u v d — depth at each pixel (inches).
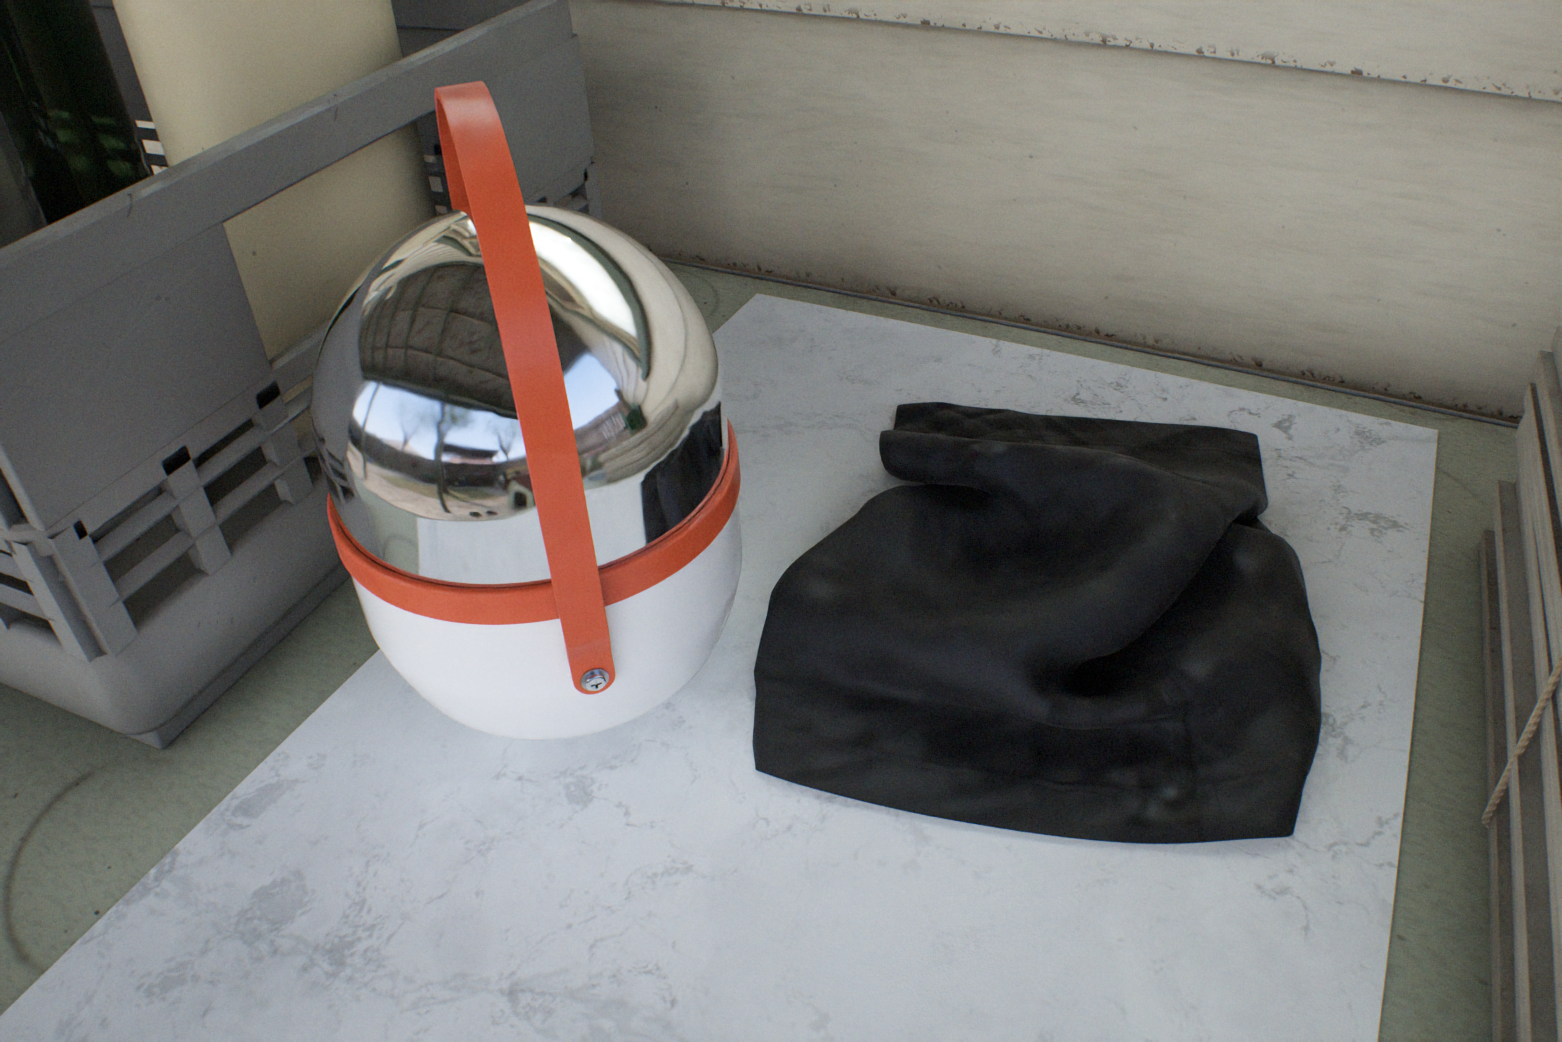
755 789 14.39
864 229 25.76
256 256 17.02
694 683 15.83
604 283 12.19
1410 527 18.06
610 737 15.10
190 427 14.02
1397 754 14.50
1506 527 16.02
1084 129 22.72
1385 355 22.37
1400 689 15.37
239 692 15.90
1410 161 20.53
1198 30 20.47
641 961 12.54
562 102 19.57
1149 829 13.63
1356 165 20.95
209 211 13.58
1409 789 14.11
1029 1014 11.95
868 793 14.18
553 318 11.74
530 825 14.01
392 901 13.18
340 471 12.19
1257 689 14.49
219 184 13.63
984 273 25.09
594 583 12.22
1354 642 16.10
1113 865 13.37
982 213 24.45
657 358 12.33
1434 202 20.69
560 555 11.87
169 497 14.01
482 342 11.52
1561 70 18.41
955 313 23.86
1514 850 12.10
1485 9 18.46
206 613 14.86
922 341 22.93
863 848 13.66
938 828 13.86
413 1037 11.86
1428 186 20.60
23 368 11.84
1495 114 19.60
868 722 15.10
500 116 18.17
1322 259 22.01
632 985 12.32
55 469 12.44
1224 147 21.78
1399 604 16.68
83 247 12.18
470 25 20.03
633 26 25.65
